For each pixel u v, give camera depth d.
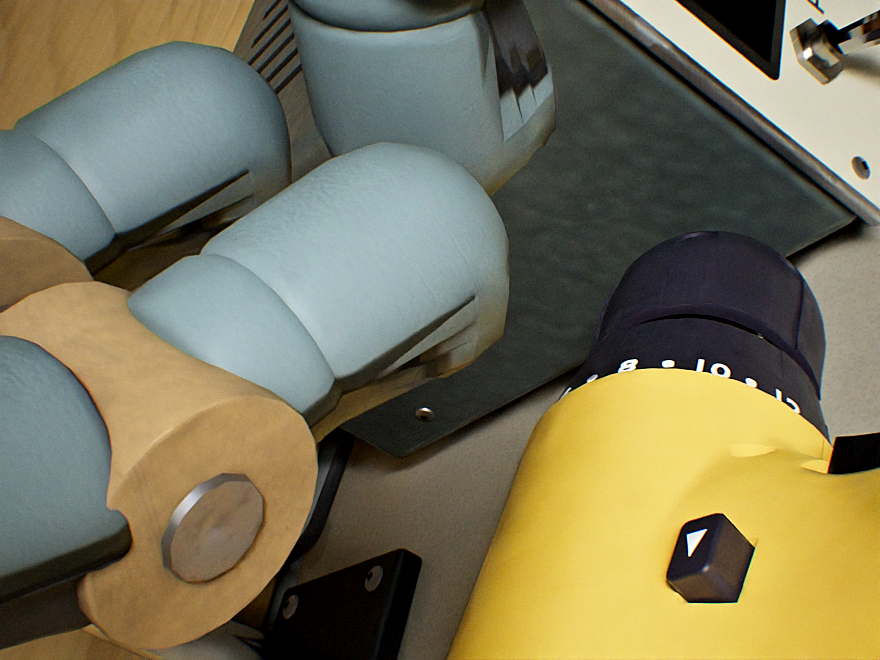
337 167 0.071
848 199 0.242
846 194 0.242
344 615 0.345
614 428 0.191
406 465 0.377
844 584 0.144
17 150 0.076
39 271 0.073
